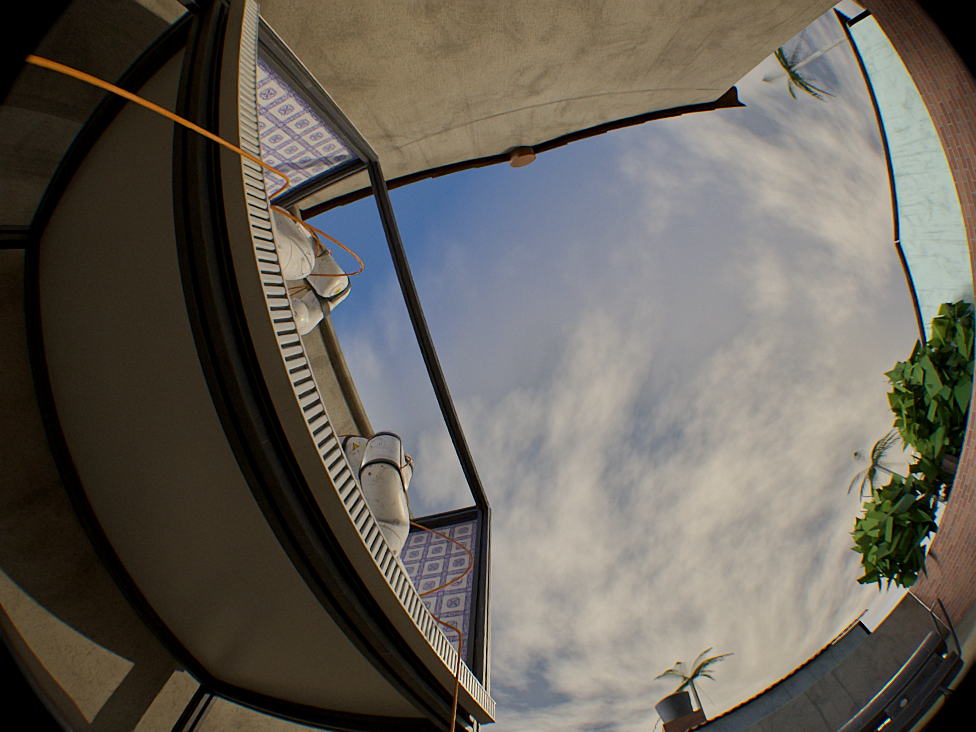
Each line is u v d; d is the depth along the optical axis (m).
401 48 0.993
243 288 0.262
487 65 1.289
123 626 0.318
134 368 0.295
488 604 0.748
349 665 0.379
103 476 0.332
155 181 0.250
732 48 1.139
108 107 0.179
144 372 0.295
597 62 1.395
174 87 0.221
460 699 0.367
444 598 0.820
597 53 1.303
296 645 0.375
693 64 1.397
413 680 0.322
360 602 0.310
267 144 0.665
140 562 0.368
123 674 0.215
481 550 0.959
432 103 1.513
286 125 0.630
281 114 0.578
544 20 0.993
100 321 0.282
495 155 2.581
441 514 1.217
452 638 0.668
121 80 0.163
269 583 0.348
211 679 0.432
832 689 1.451
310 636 0.367
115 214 0.253
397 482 0.612
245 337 0.275
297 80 0.467
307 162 0.853
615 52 1.298
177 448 0.313
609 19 1.000
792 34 0.792
